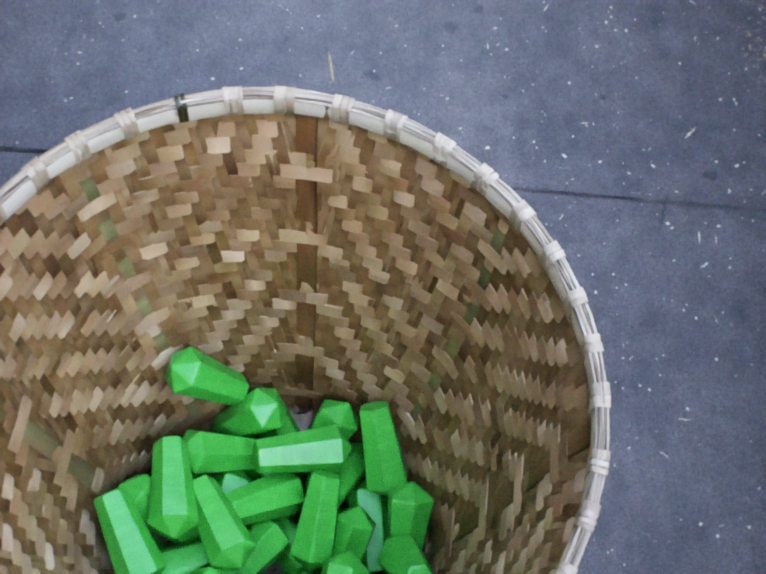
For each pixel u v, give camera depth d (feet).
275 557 3.598
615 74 4.541
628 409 4.024
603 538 3.853
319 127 3.142
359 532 3.605
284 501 3.596
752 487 3.933
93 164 3.082
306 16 4.601
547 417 3.016
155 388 3.624
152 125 3.053
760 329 4.152
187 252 3.385
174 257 3.392
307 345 3.673
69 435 3.342
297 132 3.152
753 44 4.613
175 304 3.501
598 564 3.820
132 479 3.489
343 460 3.594
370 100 4.464
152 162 3.155
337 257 3.406
